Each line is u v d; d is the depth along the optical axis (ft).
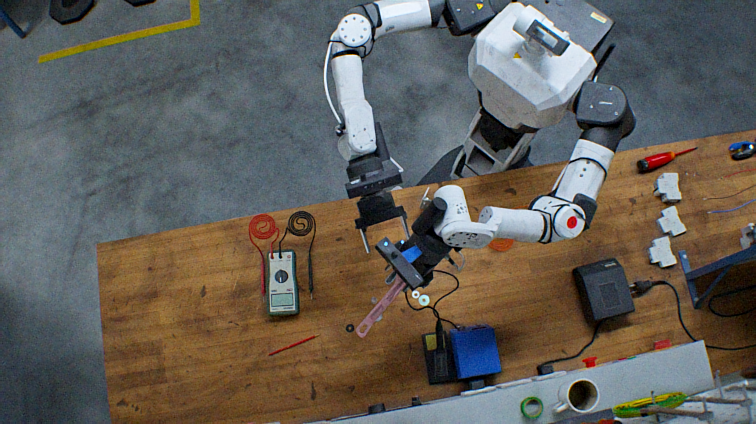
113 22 9.735
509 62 4.256
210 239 5.562
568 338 5.285
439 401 4.796
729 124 9.141
